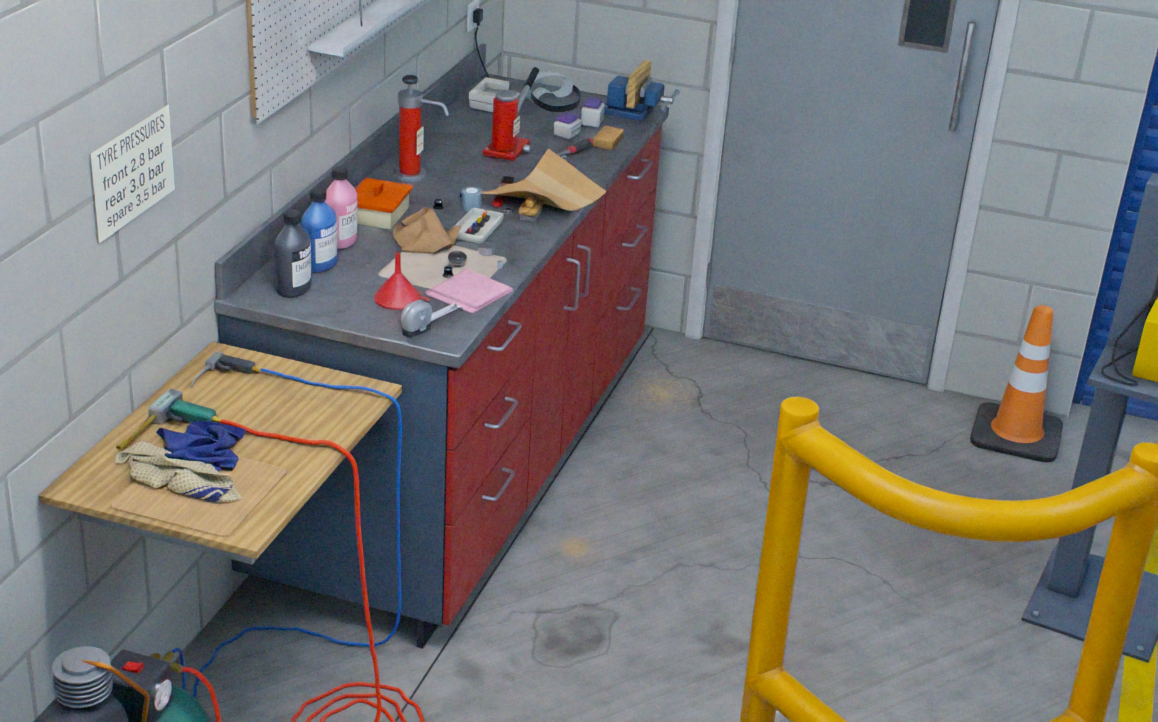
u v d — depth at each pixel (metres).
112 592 3.986
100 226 3.592
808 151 5.546
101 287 3.656
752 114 5.548
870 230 5.606
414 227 4.438
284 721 4.209
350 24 4.442
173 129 3.799
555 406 4.940
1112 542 3.595
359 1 4.398
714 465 5.307
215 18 3.877
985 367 5.704
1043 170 5.333
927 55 5.279
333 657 4.422
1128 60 5.099
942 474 5.347
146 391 3.932
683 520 5.044
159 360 3.959
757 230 5.734
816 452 3.504
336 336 4.076
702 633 4.600
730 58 5.476
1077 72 5.163
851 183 5.551
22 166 3.300
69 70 3.381
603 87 5.669
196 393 3.967
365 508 4.312
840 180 5.558
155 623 4.222
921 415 5.644
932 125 5.377
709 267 5.846
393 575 4.387
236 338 4.188
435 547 4.299
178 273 3.960
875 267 5.662
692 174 5.713
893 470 5.348
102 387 3.747
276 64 4.146
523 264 4.415
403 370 4.073
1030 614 4.749
